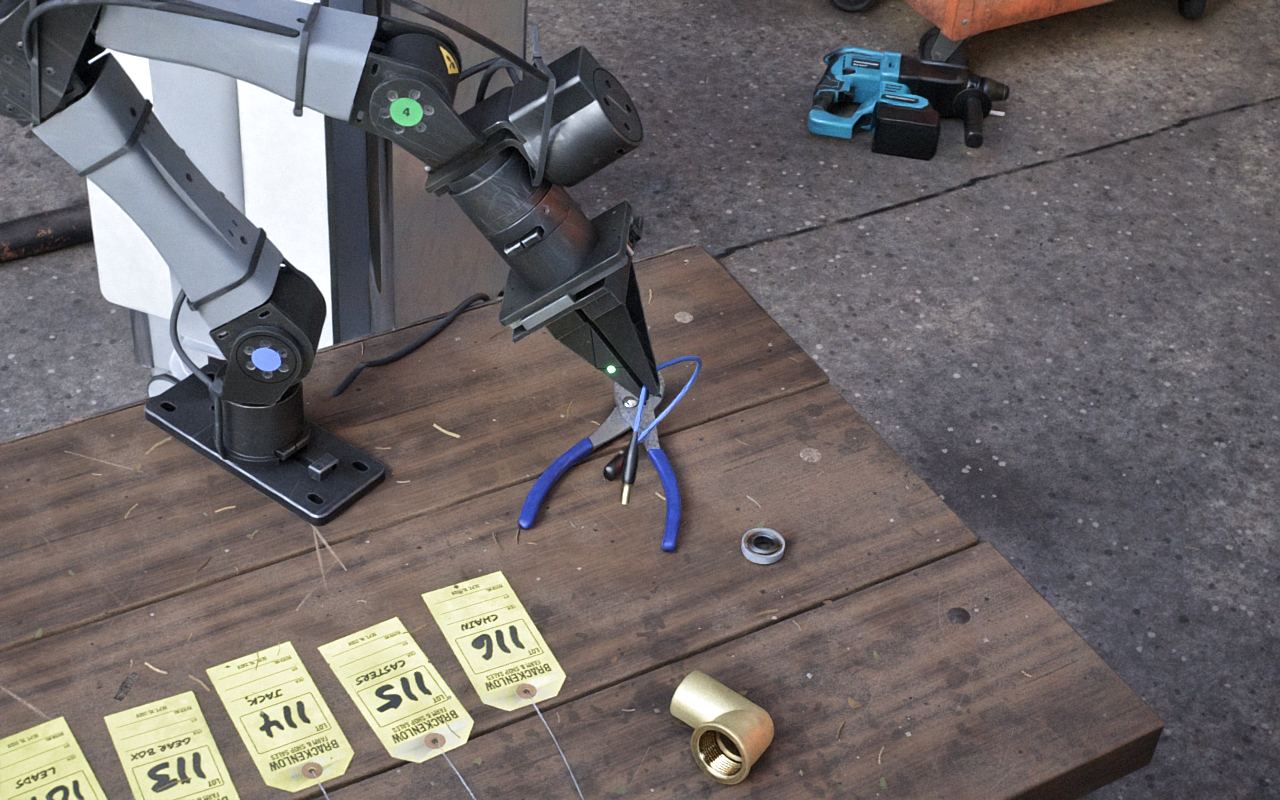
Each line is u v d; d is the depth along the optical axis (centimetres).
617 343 133.2
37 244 300.5
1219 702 245.0
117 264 246.0
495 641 132.4
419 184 245.4
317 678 128.9
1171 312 309.7
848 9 379.0
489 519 141.8
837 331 300.4
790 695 130.3
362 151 233.8
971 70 365.7
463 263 269.2
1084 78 366.3
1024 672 132.9
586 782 123.6
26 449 144.2
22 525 138.1
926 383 291.9
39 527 138.1
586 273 129.5
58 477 142.3
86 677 127.6
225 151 226.3
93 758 122.4
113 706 125.8
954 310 306.5
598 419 151.1
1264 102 364.3
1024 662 133.8
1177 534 269.2
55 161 324.1
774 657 132.9
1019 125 351.3
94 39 127.1
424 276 256.1
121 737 123.7
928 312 305.6
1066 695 131.7
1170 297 312.9
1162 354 301.0
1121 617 256.0
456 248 264.8
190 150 227.7
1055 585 260.0
